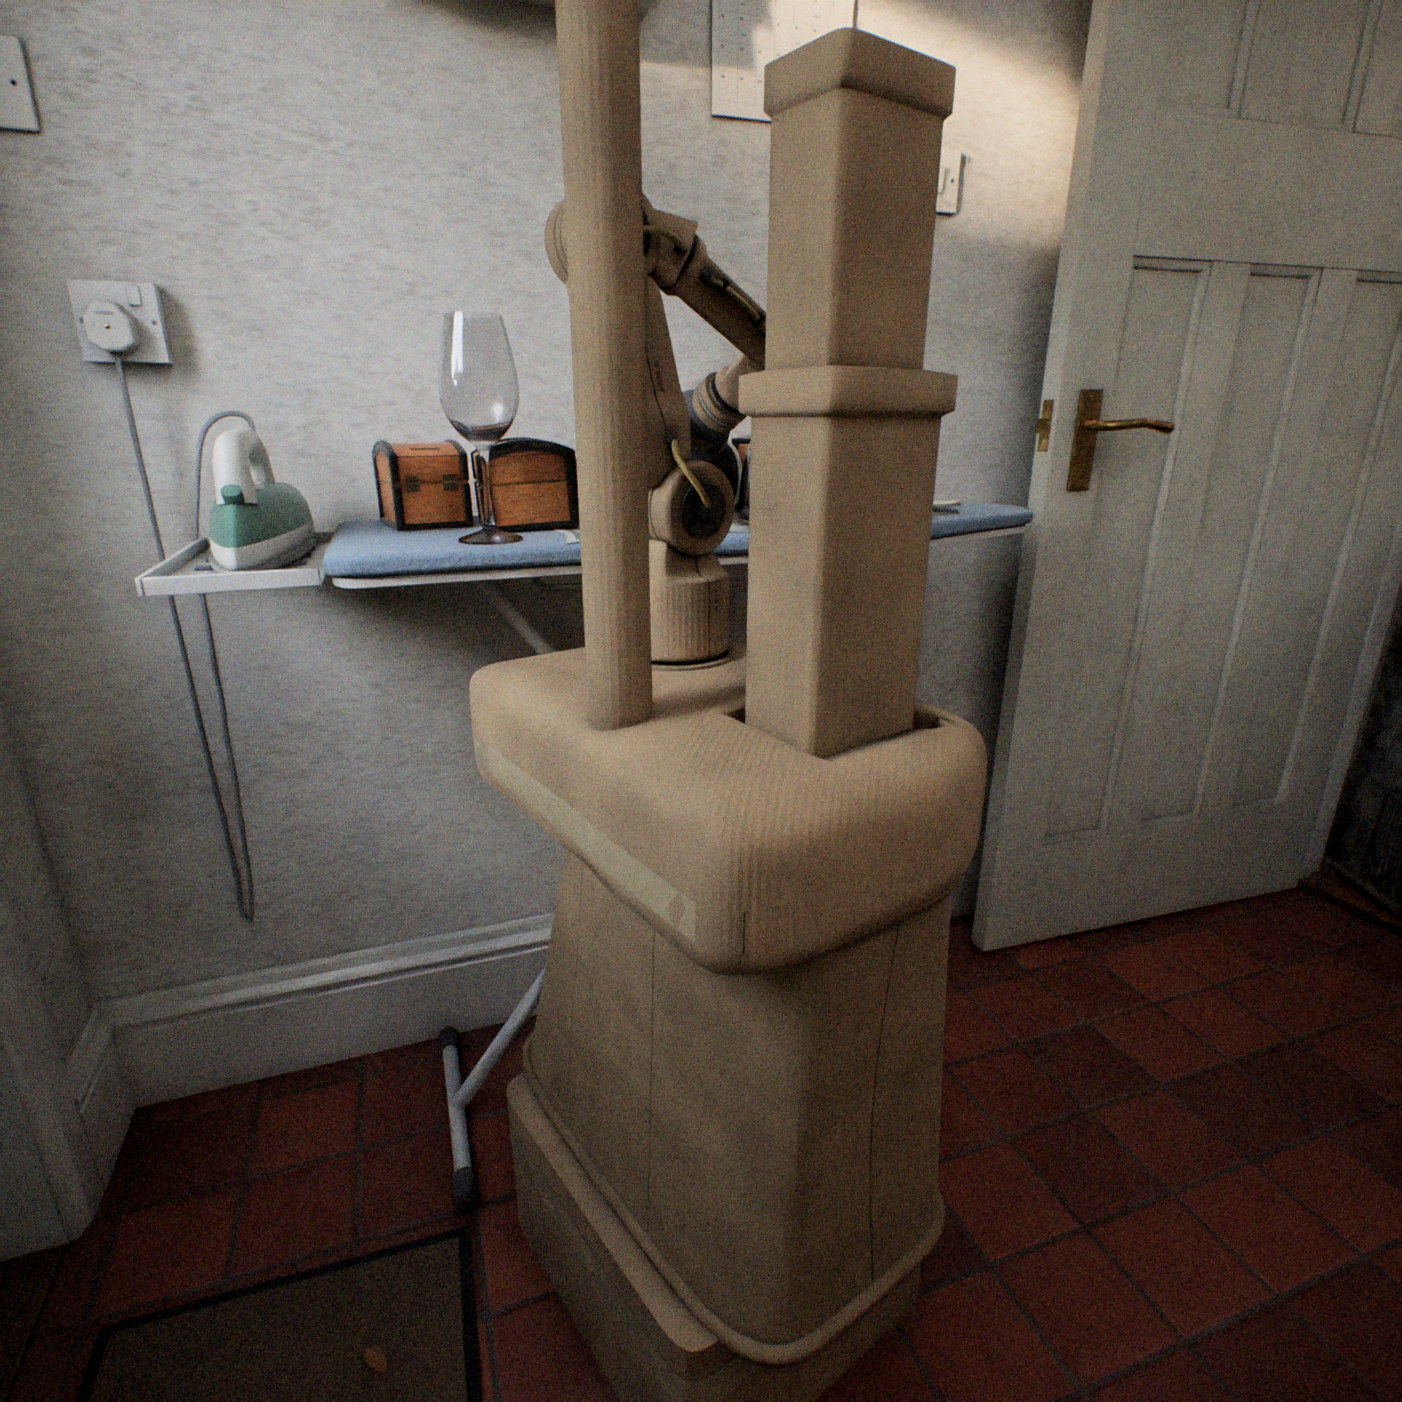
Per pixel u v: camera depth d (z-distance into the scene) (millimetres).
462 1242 1049
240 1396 881
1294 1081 1301
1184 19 1154
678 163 1126
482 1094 1283
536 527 962
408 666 1214
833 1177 704
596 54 492
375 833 1276
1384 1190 1116
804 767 567
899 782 579
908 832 584
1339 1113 1241
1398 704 1714
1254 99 1209
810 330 535
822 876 541
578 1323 943
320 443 1086
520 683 755
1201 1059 1347
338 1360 914
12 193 910
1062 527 1349
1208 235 1257
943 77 517
